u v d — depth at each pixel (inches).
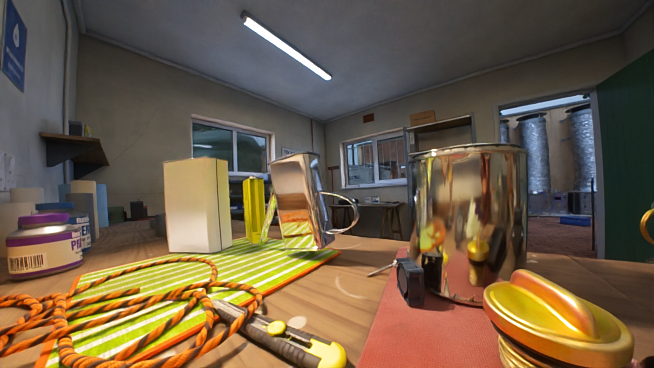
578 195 165.10
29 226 8.46
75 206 15.43
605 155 63.60
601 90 62.58
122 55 58.66
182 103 74.87
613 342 2.18
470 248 5.32
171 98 71.51
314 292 7.15
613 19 55.33
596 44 63.87
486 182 5.11
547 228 129.73
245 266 9.67
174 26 55.01
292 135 128.07
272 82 94.06
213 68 78.08
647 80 46.49
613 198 61.13
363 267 9.36
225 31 59.77
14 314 5.34
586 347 2.18
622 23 56.60
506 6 53.50
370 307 5.97
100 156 43.92
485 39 67.91
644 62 46.64
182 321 5.16
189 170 11.99
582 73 67.15
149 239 17.50
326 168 157.80
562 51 70.26
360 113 135.66
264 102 109.83
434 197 6.06
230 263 10.14
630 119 52.82
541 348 2.48
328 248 12.47
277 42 64.44
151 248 14.07
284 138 122.22
